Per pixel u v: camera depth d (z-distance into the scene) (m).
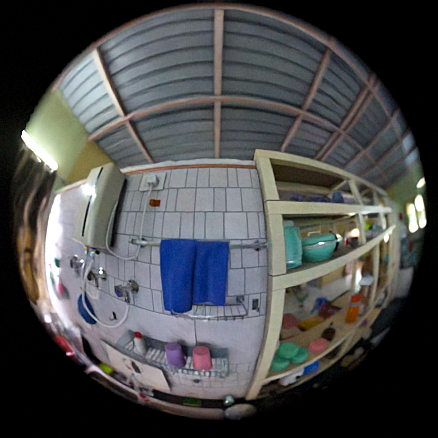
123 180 0.437
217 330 0.287
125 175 0.488
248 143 1.786
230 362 0.216
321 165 0.479
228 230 0.408
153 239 0.393
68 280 0.258
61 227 0.372
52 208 0.418
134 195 0.448
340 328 0.221
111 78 0.353
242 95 0.982
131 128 1.115
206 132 1.538
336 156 1.671
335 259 0.323
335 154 1.640
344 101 0.528
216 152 1.902
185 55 0.431
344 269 2.781
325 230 3.368
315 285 3.180
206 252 0.321
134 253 0.372
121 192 0.443
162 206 0.434
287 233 0.439
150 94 0.790
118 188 0.408
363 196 0.743
